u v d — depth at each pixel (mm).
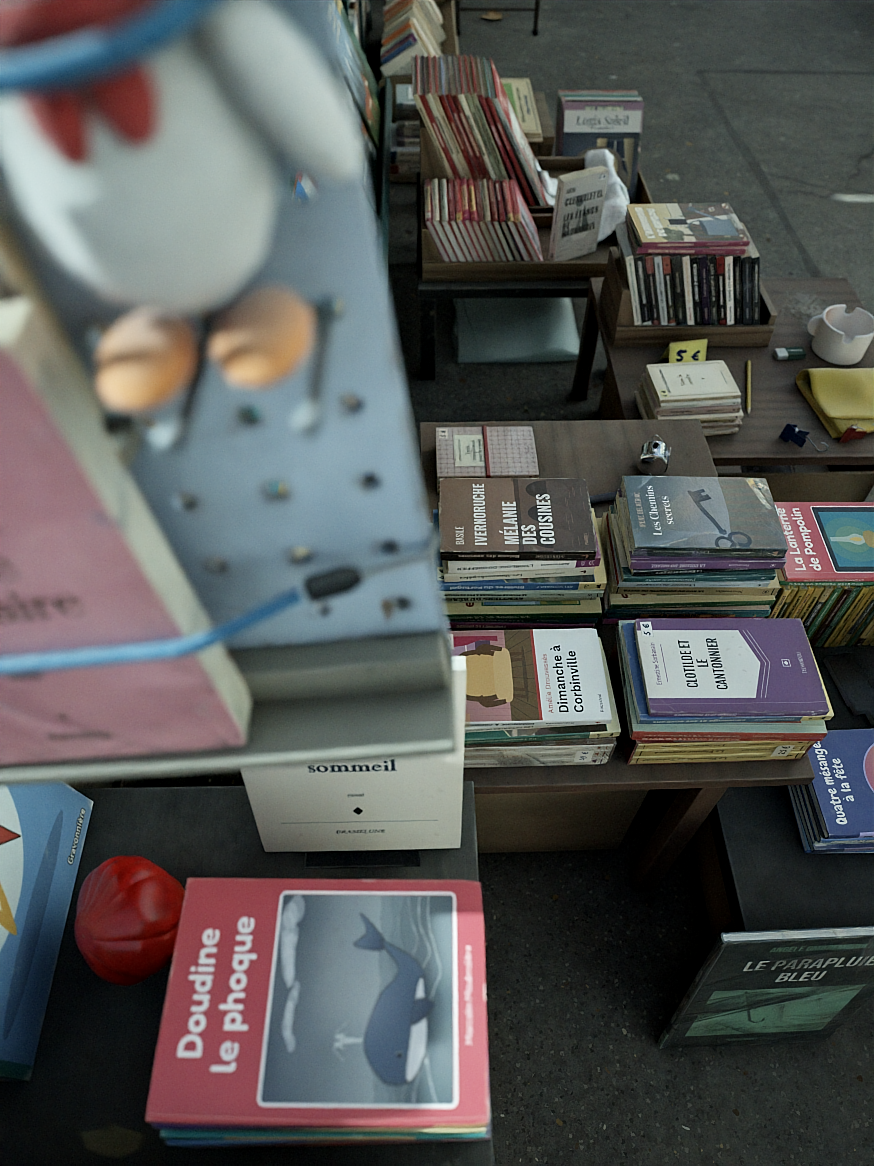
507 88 2097
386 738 335
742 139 2634
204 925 499
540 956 1112
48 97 144
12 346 193
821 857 918
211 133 158
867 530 1018
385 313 227
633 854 1200
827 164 2535
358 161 174
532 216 1774
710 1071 1027
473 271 1668
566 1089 1015
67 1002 625
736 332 1453
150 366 191
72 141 150
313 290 221
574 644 848
